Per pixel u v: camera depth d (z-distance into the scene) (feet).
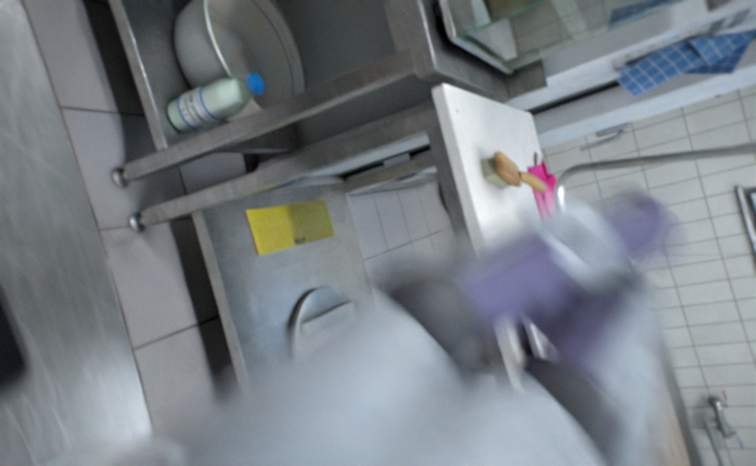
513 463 0.264
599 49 4.720
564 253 0.373
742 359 10.645
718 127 10.307
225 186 4.192
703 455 11.152
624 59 5.115
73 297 0.984
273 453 0.248
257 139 5.372
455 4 3.473
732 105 10.187
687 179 10.600
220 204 4.704
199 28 4.437
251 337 4.662
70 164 1.039
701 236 10.631
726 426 10.689
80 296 0.995
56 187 1.006
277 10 5.297
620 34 4.644
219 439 0.257
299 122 6.088
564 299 0.500
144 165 4.471
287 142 5.816
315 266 5.735
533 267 0.358
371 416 0.264
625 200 0.424
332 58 5.807
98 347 1.002
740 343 10.621
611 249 0.387
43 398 0.910
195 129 4.516
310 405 0.261
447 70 3.406
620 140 10.981
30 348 0.909
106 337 1.019
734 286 10.529
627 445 0.385
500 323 0.346
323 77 5.883
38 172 0.986
